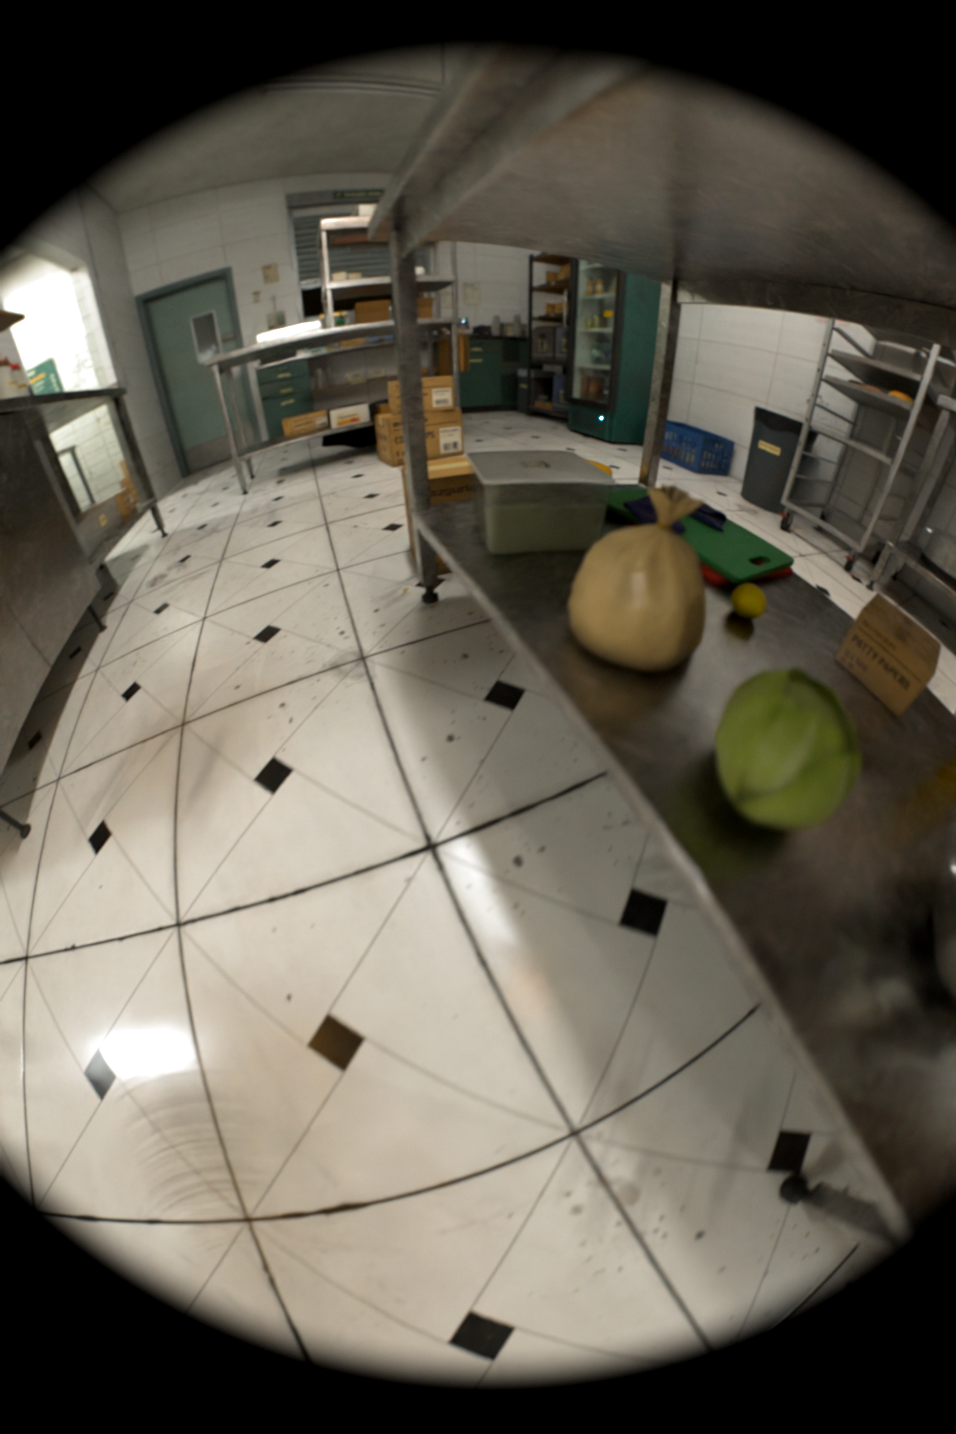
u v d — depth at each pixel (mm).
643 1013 391
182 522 1738
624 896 503
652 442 847
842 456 1318
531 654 472
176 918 446
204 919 454
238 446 3161
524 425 2879
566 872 532
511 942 468
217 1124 254
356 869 533
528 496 587
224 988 390
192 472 3072
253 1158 233
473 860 547
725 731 304
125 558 1507
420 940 468
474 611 934
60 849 480
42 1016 266
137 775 618
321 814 590
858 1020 176
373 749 675
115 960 375
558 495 596
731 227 218
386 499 1517
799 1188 166
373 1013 397
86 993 322
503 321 3154
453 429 1886
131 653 898
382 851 553
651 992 409
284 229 1586
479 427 2790
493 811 599
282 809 592
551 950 459
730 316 1416
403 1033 382
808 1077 167
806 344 1142
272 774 637
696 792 343
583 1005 406
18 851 452
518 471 570
